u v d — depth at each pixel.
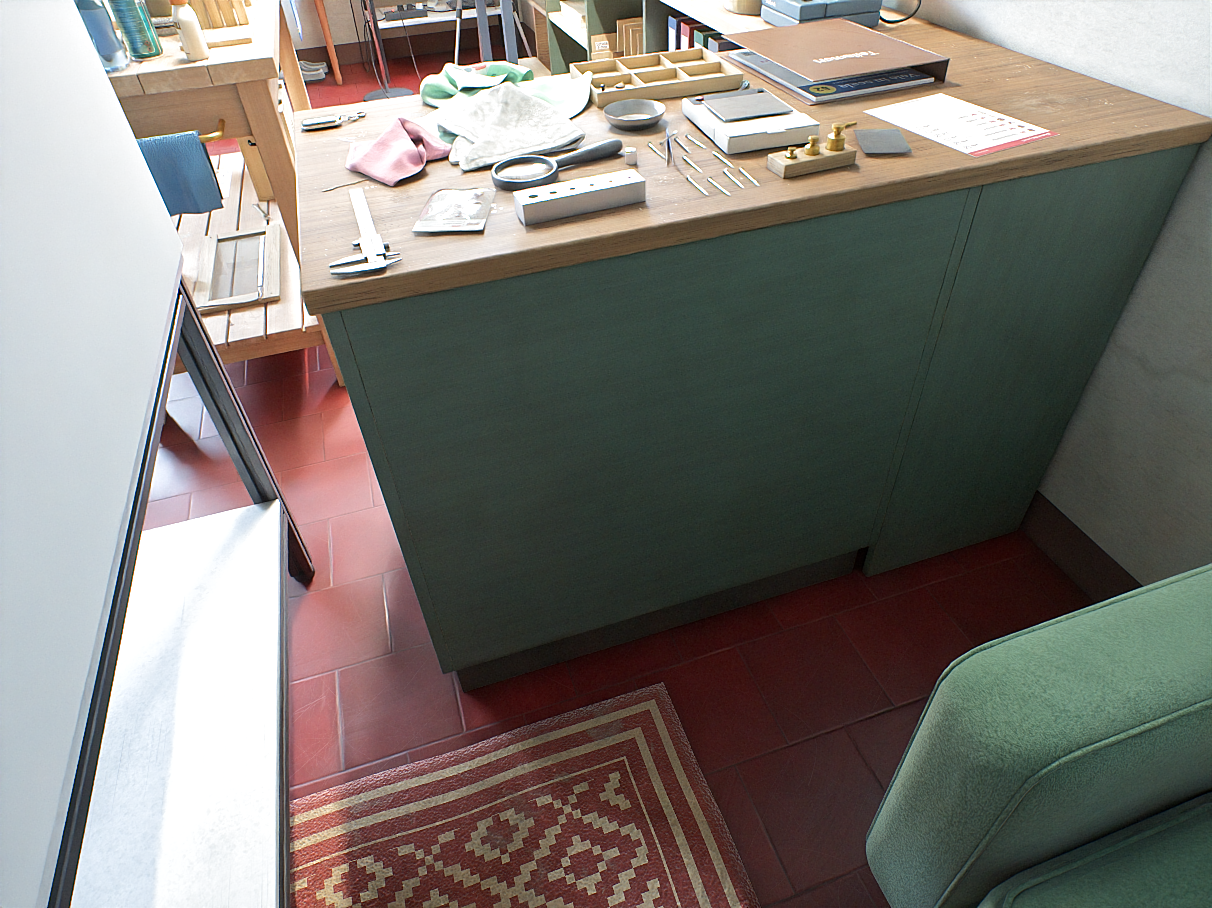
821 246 0.937
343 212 0.903
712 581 1.320
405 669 1.369
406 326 0.827
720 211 0.860
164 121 1.537
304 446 1.852
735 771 1.203
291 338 1.916
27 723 0.480
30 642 0.504
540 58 3.470
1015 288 1.095
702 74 1.245
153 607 1.206
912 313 1.061
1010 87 1.142
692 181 0.917
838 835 1.124
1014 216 1.007
